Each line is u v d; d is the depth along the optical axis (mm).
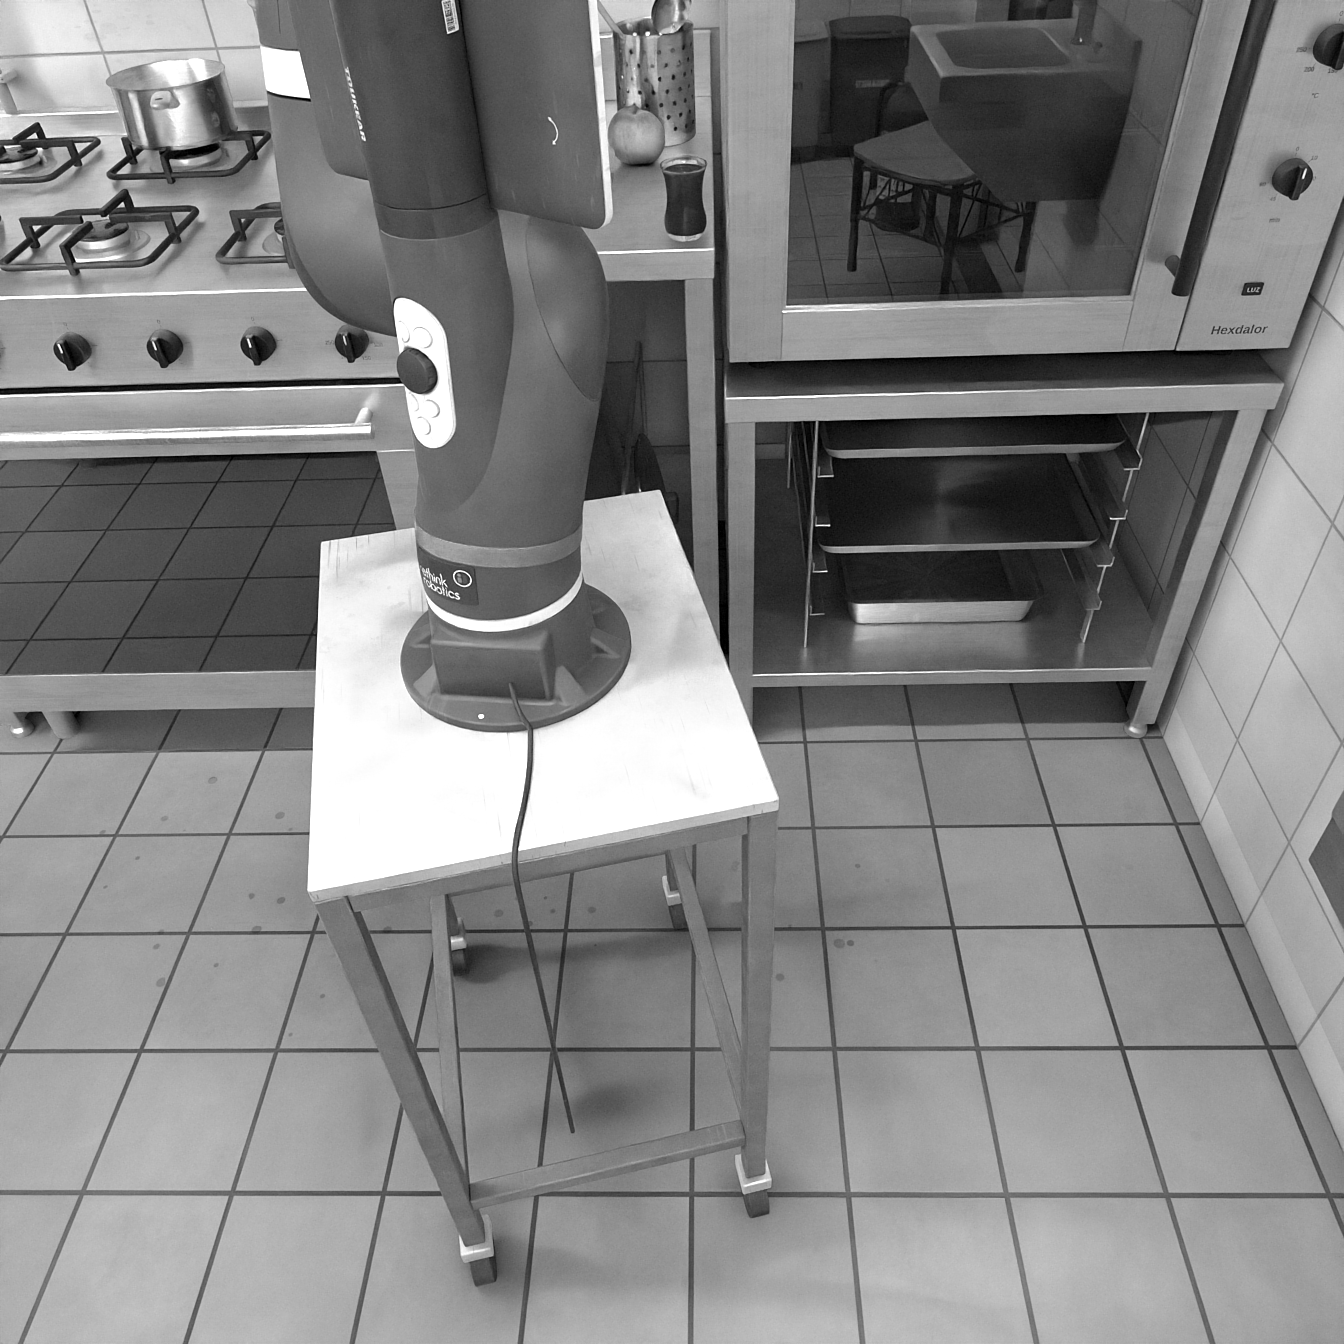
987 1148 1427
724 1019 1357
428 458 813
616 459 2224
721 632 2220
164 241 1499
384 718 943
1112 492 1737
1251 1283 1297
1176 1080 1486
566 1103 1048
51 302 1423
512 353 785
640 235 1433
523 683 923
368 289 845
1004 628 1936
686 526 2172
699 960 1422
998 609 1921
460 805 866
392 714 946
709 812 852
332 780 892
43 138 1880
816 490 1781
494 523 835
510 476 816
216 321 1437
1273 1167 1395
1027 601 1906
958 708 2032
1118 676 1858
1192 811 1829
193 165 1772
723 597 2304
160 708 1904
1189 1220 1352
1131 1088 1479
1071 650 1886
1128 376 1510
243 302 1418
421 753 910
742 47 1225
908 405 1512
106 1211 1412
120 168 1765
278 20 793
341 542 1142
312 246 860
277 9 789
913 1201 1382
